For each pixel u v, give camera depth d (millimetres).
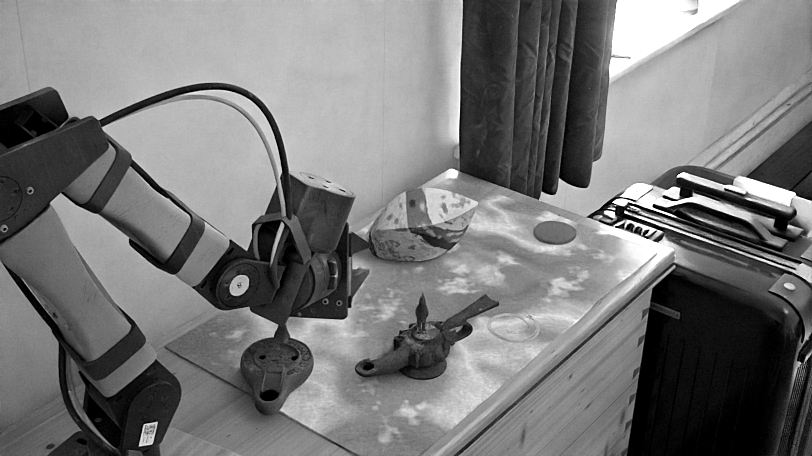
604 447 1619
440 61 1699
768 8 2758
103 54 1192
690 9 2345
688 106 2548
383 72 1595
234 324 1354
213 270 1008
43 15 1117
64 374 1006
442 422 1206
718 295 1538
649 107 2375
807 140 3178
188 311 1430
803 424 1680
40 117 893
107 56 1197
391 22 1572
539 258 1497
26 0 1096
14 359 1230
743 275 1552
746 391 1566
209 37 1306
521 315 1384
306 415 1212
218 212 1415
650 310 1614
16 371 1237
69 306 918
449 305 1398
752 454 1602
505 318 1377
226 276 1011
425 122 1720
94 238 1265
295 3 1404
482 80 1631
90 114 1204
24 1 1095
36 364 1257
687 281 1562
